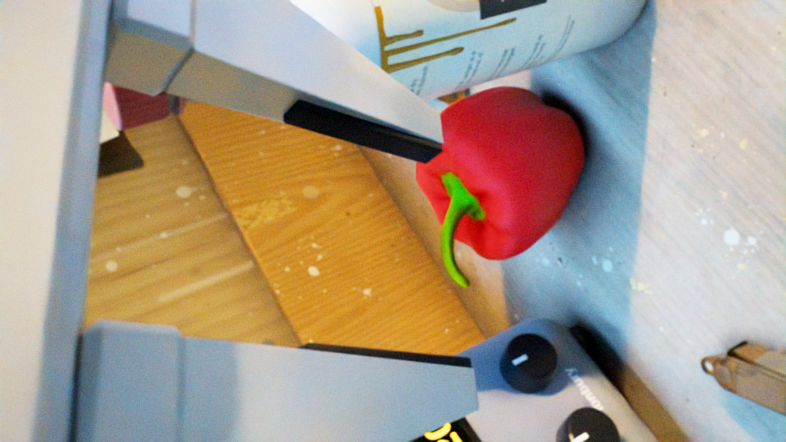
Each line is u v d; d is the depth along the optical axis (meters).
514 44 0.268
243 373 0.095
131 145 0.589
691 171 0.310
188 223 0.556
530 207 0.330
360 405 0.105
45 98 0.079
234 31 0.116
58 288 0.074
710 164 0.300
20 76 0.079
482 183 0.329
